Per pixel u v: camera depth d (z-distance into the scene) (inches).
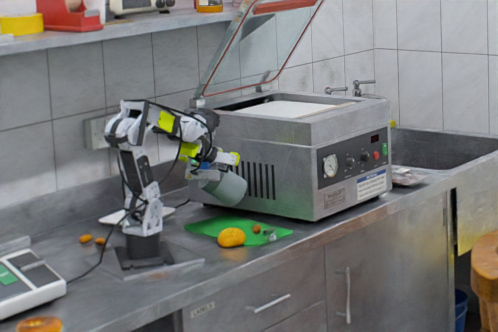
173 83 139.04
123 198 132.06
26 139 121.12
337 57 167.17
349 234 125.43
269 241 116.66
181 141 113.09
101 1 123.67
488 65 164.66
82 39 114.50
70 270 109.50
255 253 112.93
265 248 114.47
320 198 121.80
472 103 167.09
